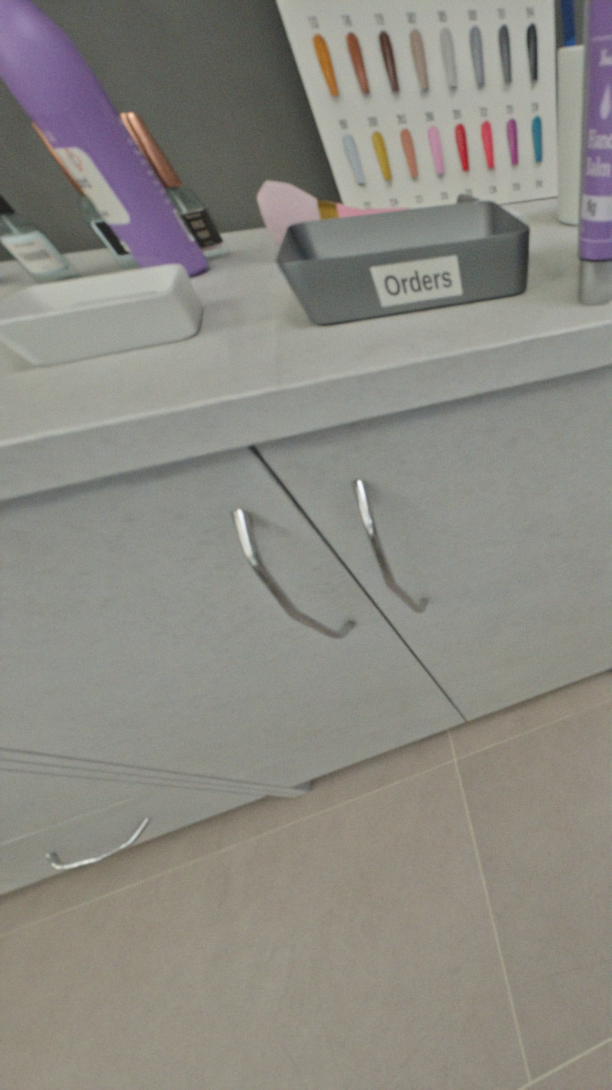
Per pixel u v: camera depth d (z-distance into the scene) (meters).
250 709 0.422
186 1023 0.580
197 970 0.615
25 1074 0.557
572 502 0.330
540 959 0.605
